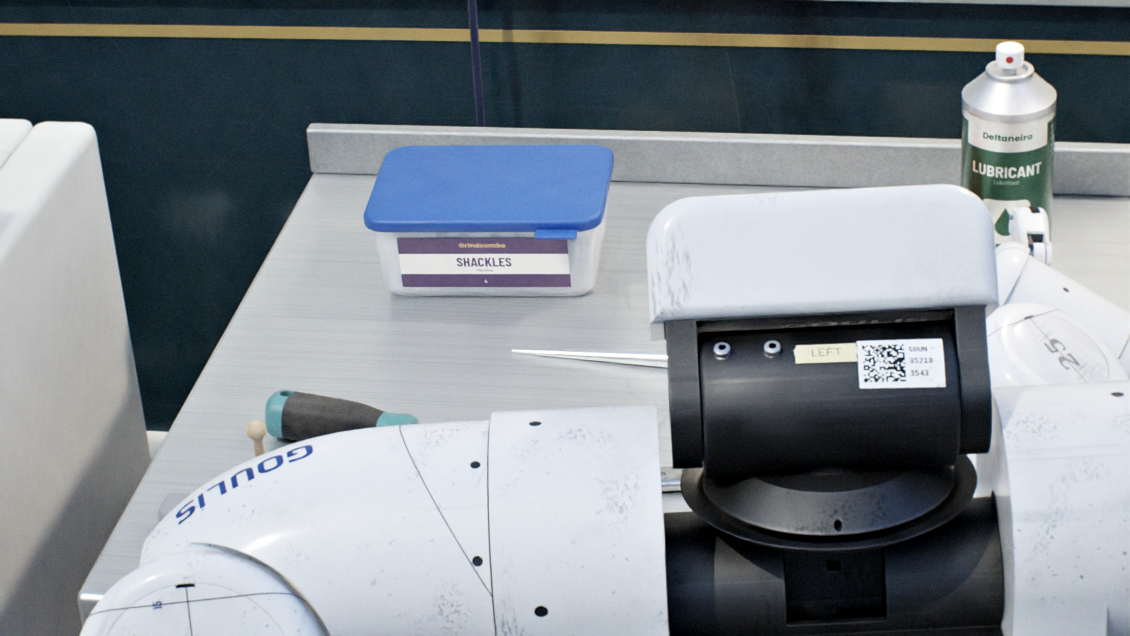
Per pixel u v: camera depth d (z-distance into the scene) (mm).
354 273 1905
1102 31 2310
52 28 2503
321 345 1817
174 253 2614
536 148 1909
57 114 2554
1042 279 1346
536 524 916
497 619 920
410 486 928
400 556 920
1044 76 2343
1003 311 1296
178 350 2675
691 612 943
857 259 919
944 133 2390
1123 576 909
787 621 946
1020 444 919
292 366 1794
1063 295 1344
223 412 1747
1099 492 908
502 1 2403
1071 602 915
